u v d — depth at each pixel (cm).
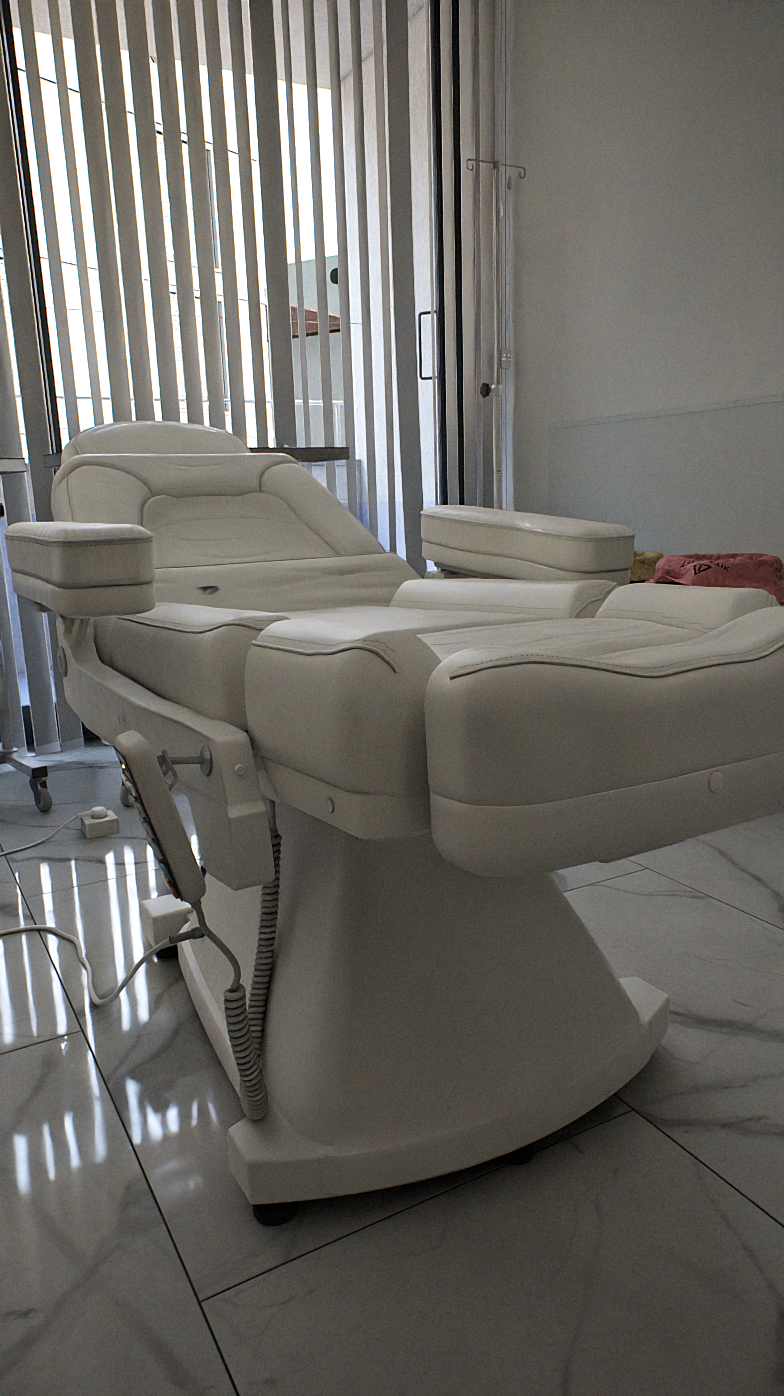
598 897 194.4
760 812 88.3
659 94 287.5
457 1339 95.6
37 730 304.7
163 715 107.7
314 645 87.6
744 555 258.4
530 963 126.4
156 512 176.2
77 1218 113.2
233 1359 94.4
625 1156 120.1
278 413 327.9
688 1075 135.8
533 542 150.4
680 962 167.4
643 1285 101.3
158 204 297.5
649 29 288.0
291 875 130.6
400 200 335.0
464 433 360.9
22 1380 93.4
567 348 336.2
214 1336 97.1
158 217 297.9
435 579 161.8
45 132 275.9
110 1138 126.7
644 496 312.6
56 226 281.0
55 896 204.2
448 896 125.1
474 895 126.8
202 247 304.1
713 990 158.0
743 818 87.2
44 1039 150.4
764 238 262.2
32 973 171.4
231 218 309.3
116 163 288.0
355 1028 114.4
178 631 114.0
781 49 251.6
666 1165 118.4
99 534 105.5
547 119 330.8
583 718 76.0
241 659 103.0
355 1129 110.9
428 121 332.3
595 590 128.1
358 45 318.7
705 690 81.7
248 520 183.3
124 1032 151.4
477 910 126.2
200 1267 105.4
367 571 172.8
